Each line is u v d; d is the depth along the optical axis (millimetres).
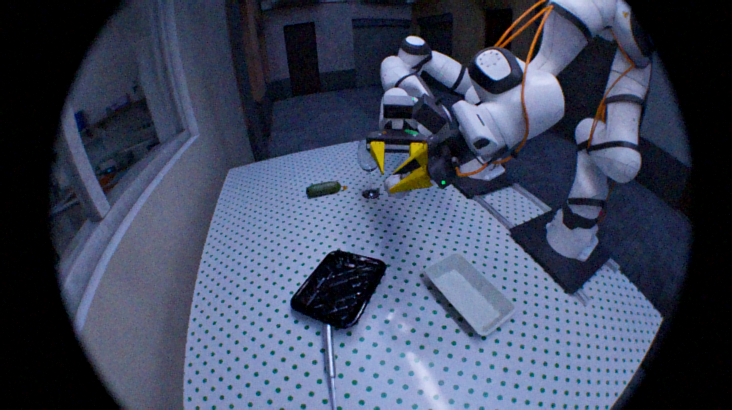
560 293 519
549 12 269
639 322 364
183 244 725
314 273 616
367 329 511
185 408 311
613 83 329
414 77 733
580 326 426
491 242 707
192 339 460
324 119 5168
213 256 707
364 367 436
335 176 1098
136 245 454
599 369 320
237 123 1976
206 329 490
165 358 413
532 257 637
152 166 656
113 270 341
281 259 698
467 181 959
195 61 1012
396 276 633
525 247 673
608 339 370
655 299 1055
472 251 684
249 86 2225
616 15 225
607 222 1930
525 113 296
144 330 381
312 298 573
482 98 393
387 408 362
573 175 2780
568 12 249
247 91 2246
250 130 2471
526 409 311
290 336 495
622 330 371
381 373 424
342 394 388
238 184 1103
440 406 355
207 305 551
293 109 6401
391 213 857
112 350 247
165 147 777
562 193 2430
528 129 306
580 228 537
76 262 250
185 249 731
